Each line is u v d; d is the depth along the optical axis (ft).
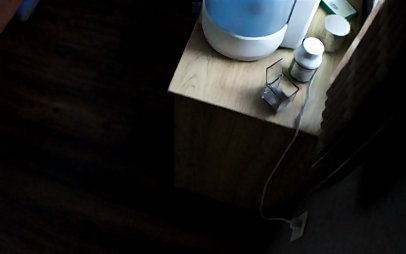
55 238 4.483
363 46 1.828
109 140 5.043
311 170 3.161
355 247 1.934
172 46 5.695
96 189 4.766
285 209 4.218
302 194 3.642
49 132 5.050
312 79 2.737
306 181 3.397
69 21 5.838
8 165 4.829
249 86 2.703
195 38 2.855
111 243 4.502
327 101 2.326
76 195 4.721
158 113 5.232
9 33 5.720
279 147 2.976
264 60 2.801
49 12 5.911
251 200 4.358
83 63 5.517
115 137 5.064
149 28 5.820
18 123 5.084
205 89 2.677
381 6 1.655
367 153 1.671
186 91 2.664
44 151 4.937
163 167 4.926
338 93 2.100
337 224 2.361
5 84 5.330
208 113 2.852
